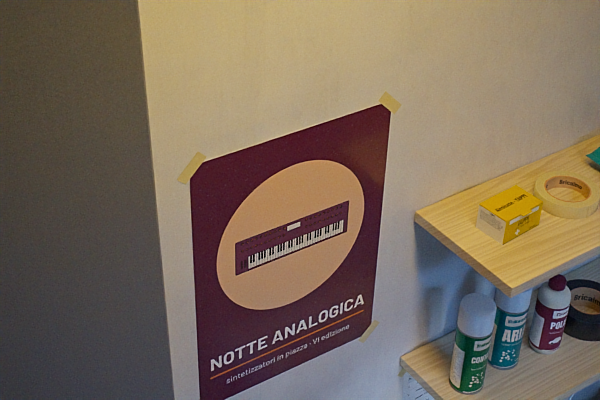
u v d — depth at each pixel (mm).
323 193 1495
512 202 1582
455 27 1476
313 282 1590
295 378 1696
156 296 1293
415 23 1423
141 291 1273
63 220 1144
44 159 1087
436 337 1890
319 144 1436
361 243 1610
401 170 1574
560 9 1597
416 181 1611
